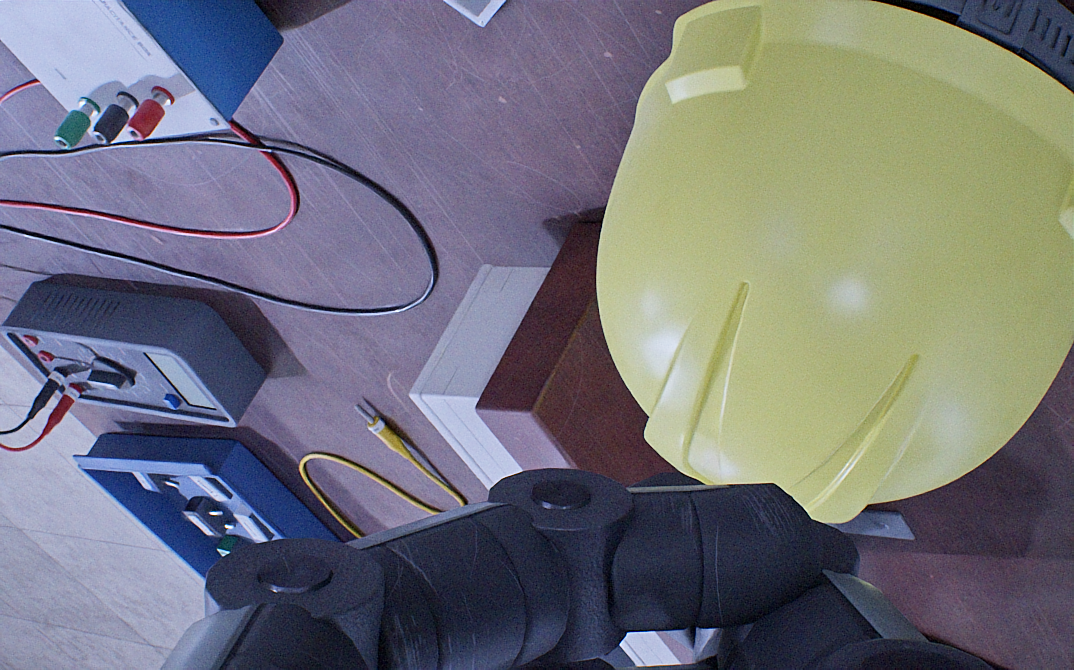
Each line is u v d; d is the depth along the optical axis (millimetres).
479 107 916
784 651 196
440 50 892
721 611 201
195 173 1094
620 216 734
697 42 716
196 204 1125
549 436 889
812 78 679
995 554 1050
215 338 1236
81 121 931
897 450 696
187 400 1281
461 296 1076
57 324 1280
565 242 951
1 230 1270
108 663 5729
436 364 951
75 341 1268
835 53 680
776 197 670
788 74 684
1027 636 1112
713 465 747
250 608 173
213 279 1196
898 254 660
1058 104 674
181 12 881
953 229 662
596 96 869
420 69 912
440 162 971
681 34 736
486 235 1010
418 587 184
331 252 1101
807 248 664
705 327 690
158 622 5134
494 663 190
